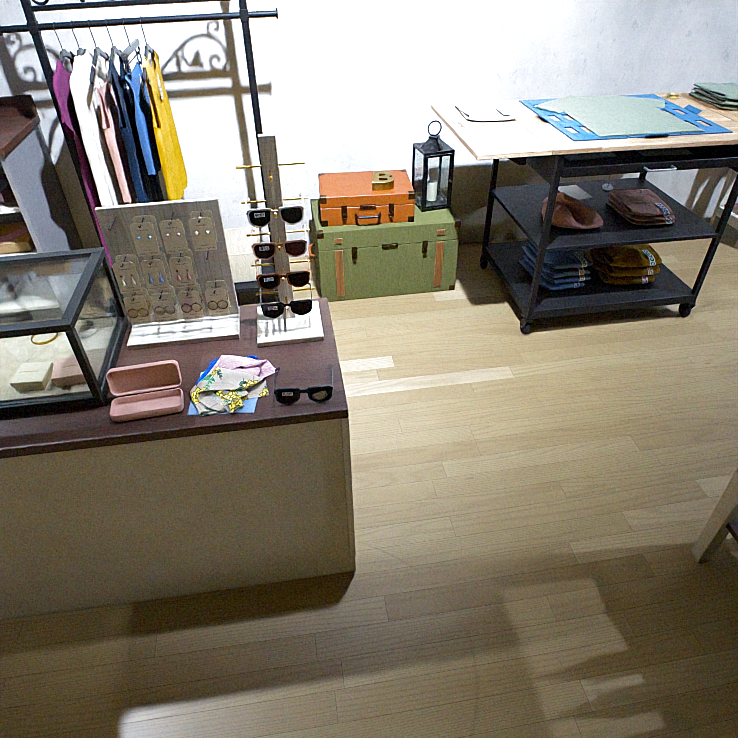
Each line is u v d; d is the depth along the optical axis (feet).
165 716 4.824
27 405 4.341
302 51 8.857
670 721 4.718
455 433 7.378
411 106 9.641
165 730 4.739
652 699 4.857
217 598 5.665
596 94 9.978
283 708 4.867
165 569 5.365
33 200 8.419
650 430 7.355
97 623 5.473
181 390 4.469
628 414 7.591
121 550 5.084
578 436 7.298
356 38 8.857
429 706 4.861
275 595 5.683
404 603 5.596
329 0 8.475
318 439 4.568
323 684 5.017
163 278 4.776
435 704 4.873
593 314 9.433
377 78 9.277
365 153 10.030
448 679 5.032
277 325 5.181
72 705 4.894
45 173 8.948
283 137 9.641
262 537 5.277
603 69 9.721
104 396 4.483
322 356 4.902
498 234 11.473
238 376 4.531
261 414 4.358
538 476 6.803
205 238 4.611
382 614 5.512
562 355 8.598
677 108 8.393
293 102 9.313
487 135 7.522
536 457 7.036
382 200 8.974
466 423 7.516
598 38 9.387
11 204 8.347
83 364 4.185
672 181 11.305
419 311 9.580
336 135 9.756
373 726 4.747
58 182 9.439
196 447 4.417
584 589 5.670
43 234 8.652
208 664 5.163
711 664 5.069
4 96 8.564
